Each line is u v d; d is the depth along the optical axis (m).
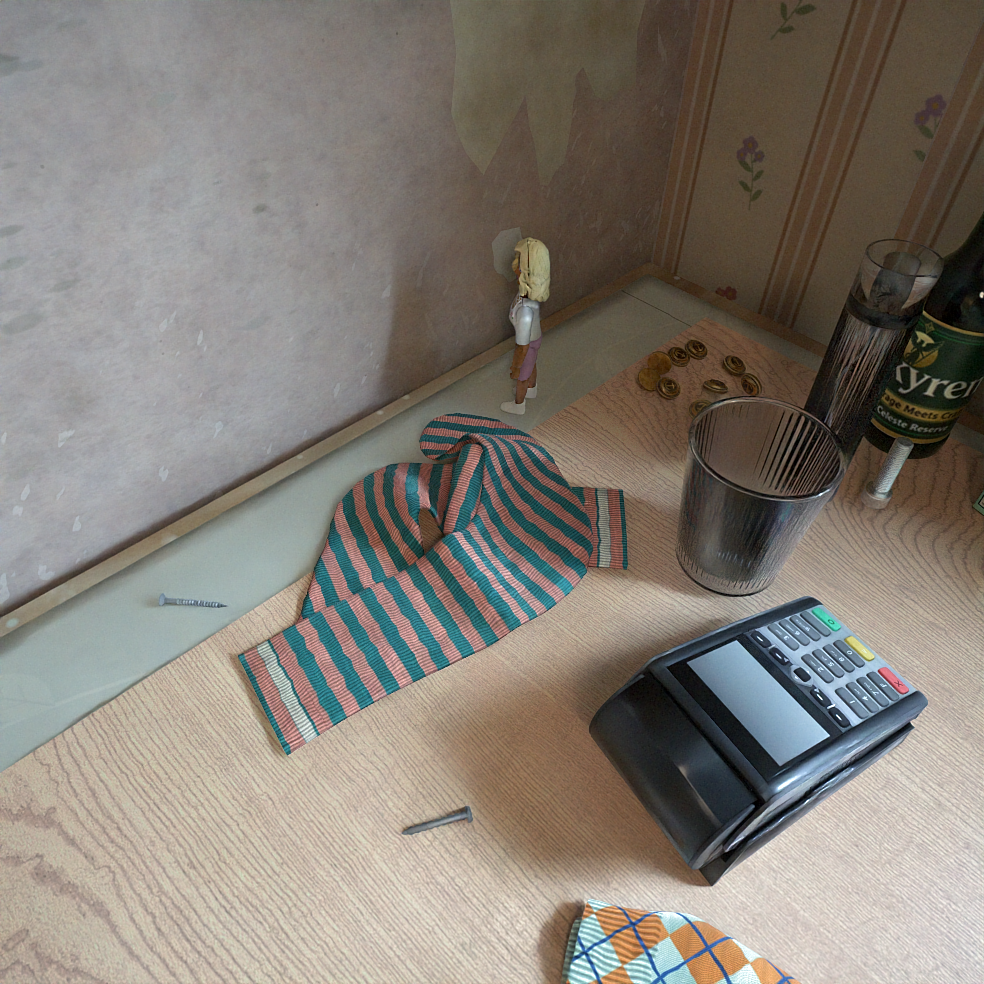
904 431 0.544
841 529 0.512
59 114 0.357
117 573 0.479
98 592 0.468
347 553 0.485
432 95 0.498
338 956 0.333
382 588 0.462
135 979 0.326
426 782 0.387
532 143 0.586
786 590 0.476
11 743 0.400
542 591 0.467
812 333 0.706
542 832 0.371
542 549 0.486
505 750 0.400
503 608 0.445
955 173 0.560
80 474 0.463
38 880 0.352
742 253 0.718
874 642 0.450
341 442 0.567
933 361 0.504
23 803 0.377
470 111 0.527
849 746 0.342
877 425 0.558
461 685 0.426
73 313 0.410
